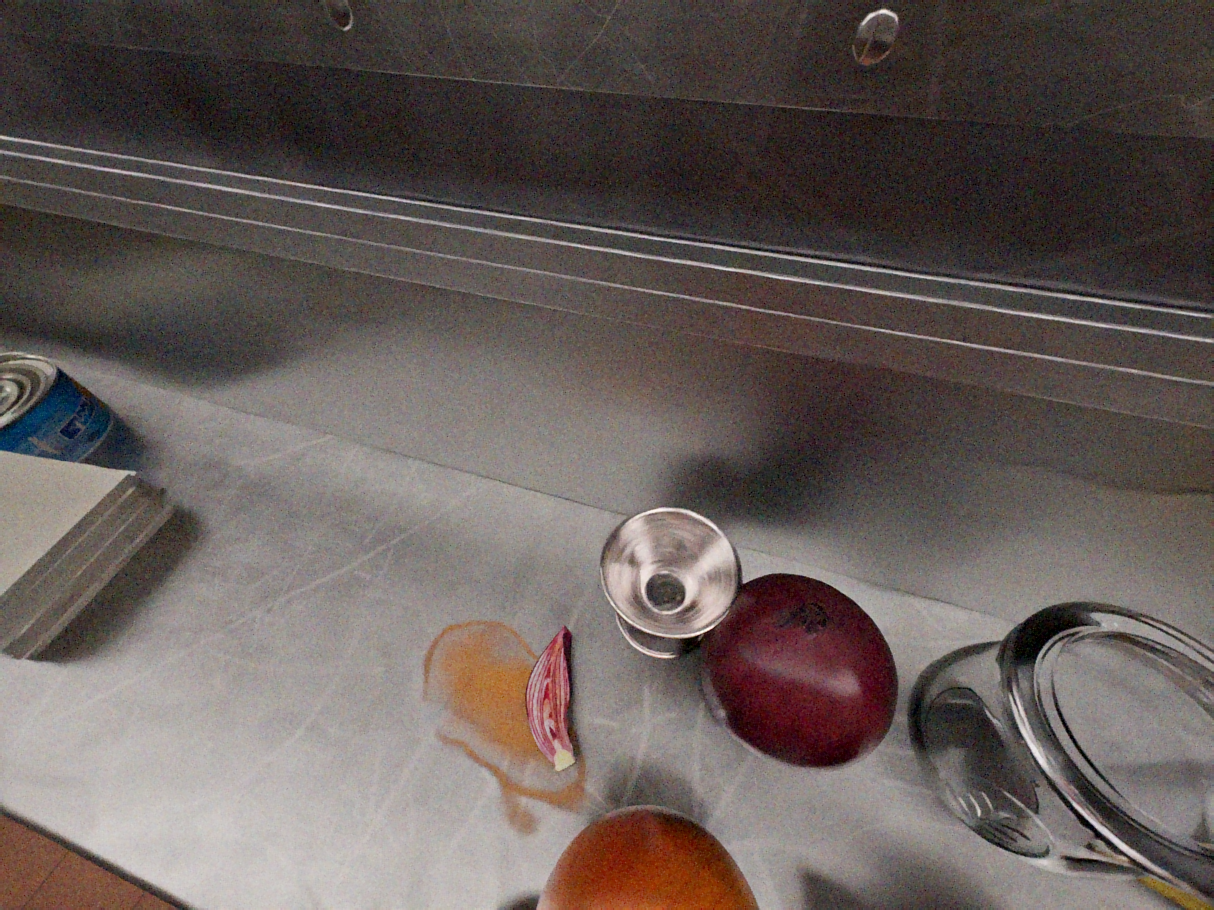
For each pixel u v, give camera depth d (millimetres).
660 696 232
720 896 138
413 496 307
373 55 122
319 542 288
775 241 127
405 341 228
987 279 118
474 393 244
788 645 171
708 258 133
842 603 185
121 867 197
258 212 160
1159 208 98
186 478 319
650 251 137
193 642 252
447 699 233
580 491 290
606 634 251
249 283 231
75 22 141
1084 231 105
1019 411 155
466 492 309
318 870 195
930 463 185
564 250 134
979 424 164
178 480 318
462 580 271
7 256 284
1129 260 106
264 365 290
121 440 341
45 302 316
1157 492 163
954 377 127
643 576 238
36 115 175
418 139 136
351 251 160
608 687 235
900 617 255
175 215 174
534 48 110
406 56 120
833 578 269
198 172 168
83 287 285
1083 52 85
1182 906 181
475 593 266
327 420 323
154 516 294
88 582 266
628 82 109
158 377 356
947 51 90
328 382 282
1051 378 119
